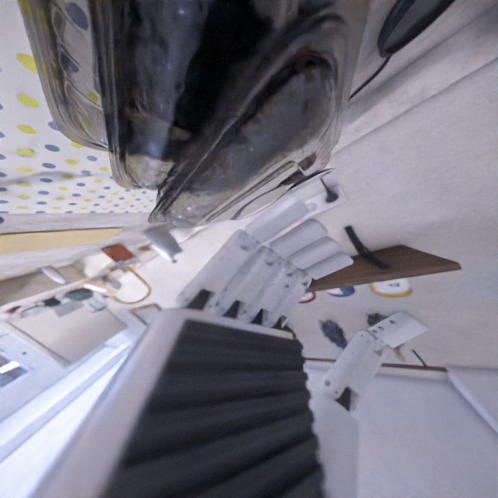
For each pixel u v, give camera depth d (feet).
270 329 0.223
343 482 0.167
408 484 1.732
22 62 0.345
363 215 1.572
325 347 2.901
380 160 1.318
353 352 0.285
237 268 0.213
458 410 2.059
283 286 0.271
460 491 1.584
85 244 1.535
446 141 1.146
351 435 0.202
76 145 0.570
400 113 1.112
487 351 1.892
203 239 2.486
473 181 1.206
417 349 2.224
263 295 0.254
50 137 0.509
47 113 0.447
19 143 0.488
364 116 1.173
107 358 7.861
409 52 0.877
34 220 0.868
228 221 2.149
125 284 4.422
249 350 0.170
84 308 5.830
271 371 0.175
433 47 0.928
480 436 1.819
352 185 1.473
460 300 1.690
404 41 0.714
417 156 1.235
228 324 0.176
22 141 0.486
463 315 1.762
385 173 1.350
